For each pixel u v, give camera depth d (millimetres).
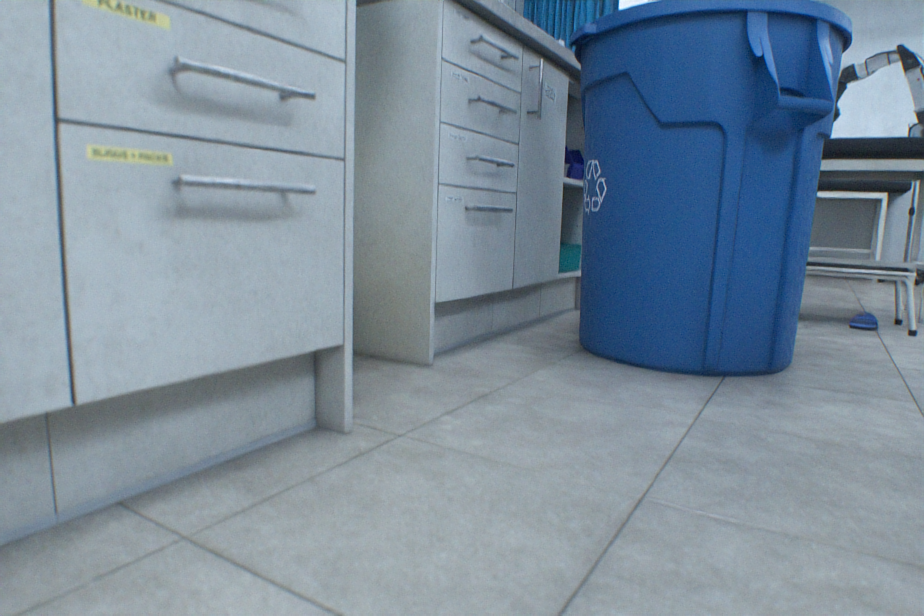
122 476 719
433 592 565
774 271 1392
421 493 772
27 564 575
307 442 932
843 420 1118
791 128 1332
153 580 563
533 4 2465
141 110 627
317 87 840
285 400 939
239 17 717
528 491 788
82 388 606
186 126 675
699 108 1313
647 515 730
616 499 771
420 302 1435
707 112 1309
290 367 941
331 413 982
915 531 698
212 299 731
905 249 4429
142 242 645
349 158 912
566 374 1407
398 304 1470
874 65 2676
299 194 834
